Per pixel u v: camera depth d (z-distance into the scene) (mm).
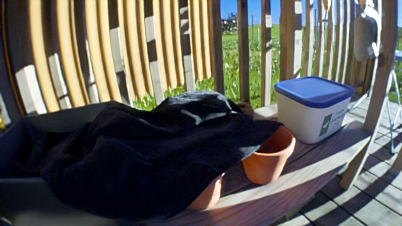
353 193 454
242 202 255
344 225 343
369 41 415
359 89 1348
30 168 118
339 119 418
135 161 188
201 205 227
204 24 2006
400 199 344
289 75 699
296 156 364
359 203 404
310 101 362
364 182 485
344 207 409
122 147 174
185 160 220
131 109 294
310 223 385
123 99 466
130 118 221
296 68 679
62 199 85
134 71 1484
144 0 427
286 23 710
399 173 436
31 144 202
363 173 531
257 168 270
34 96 262
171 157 211
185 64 540
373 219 323
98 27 1157
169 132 269
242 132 306
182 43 518
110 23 396
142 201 151
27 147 185
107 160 149
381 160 571
